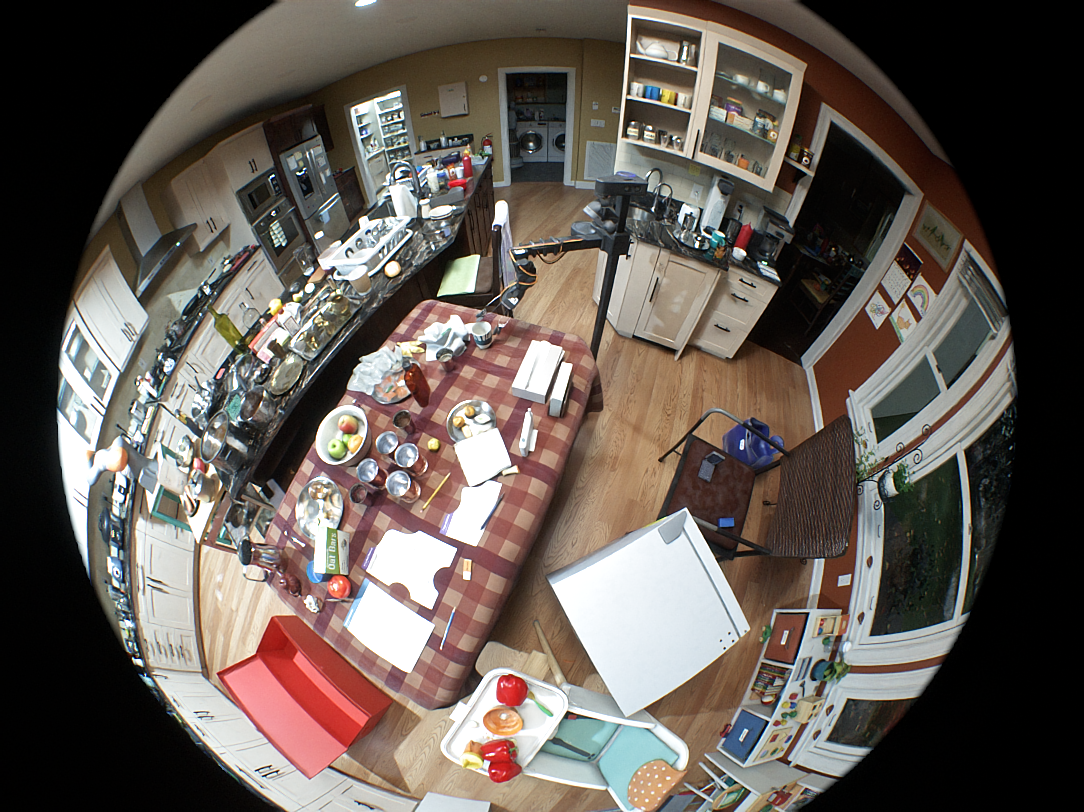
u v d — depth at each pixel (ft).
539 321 7.711
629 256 5.348
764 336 7.691
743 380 6.781
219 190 3.832
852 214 8.238
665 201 5.467
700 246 4.651
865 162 4.846
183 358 4.013
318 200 8.585
